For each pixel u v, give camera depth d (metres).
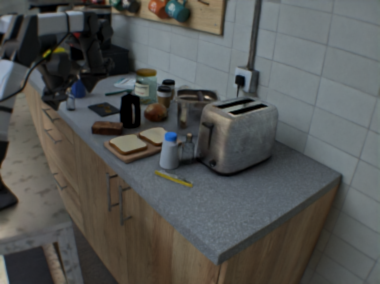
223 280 0.797
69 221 0.719
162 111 1.347
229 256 0.755
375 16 0.847
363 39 0.904
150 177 0.983
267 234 0.848
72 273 0.799
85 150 1.375
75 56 2.219
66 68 0.929
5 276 1.424
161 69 1.805
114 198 1.239
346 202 1.093
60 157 1.754
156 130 1.213
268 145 1.081
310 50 1.071
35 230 0.678
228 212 0.860
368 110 0.954
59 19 0.811
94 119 1.335
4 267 1.474
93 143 1.164
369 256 1.047
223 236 0.775
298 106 1.172
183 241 0.905
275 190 0.967
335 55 1.000
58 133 1.672
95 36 0.958
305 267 1.287
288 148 1.228
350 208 1.084
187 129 1.235
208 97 1.311
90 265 1.769
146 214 1.049
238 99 1.140
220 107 1.044
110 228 1.370
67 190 1.808
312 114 1.133
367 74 0.926
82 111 1.403
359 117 0.986
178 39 1.624
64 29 0.840
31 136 1.075
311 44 1.061
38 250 1.501
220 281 0.809
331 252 1.186
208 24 1.398
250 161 1.045
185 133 1.244
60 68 0.907
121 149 1.064
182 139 1.228
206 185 0.967
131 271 1.309
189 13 1.460
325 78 1.055
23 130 1.111
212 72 1.491
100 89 1.685
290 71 1.161
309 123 1.151
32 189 0.810
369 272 1.054
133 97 1.294
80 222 1.758
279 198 0.931
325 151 1.123
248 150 1.013
